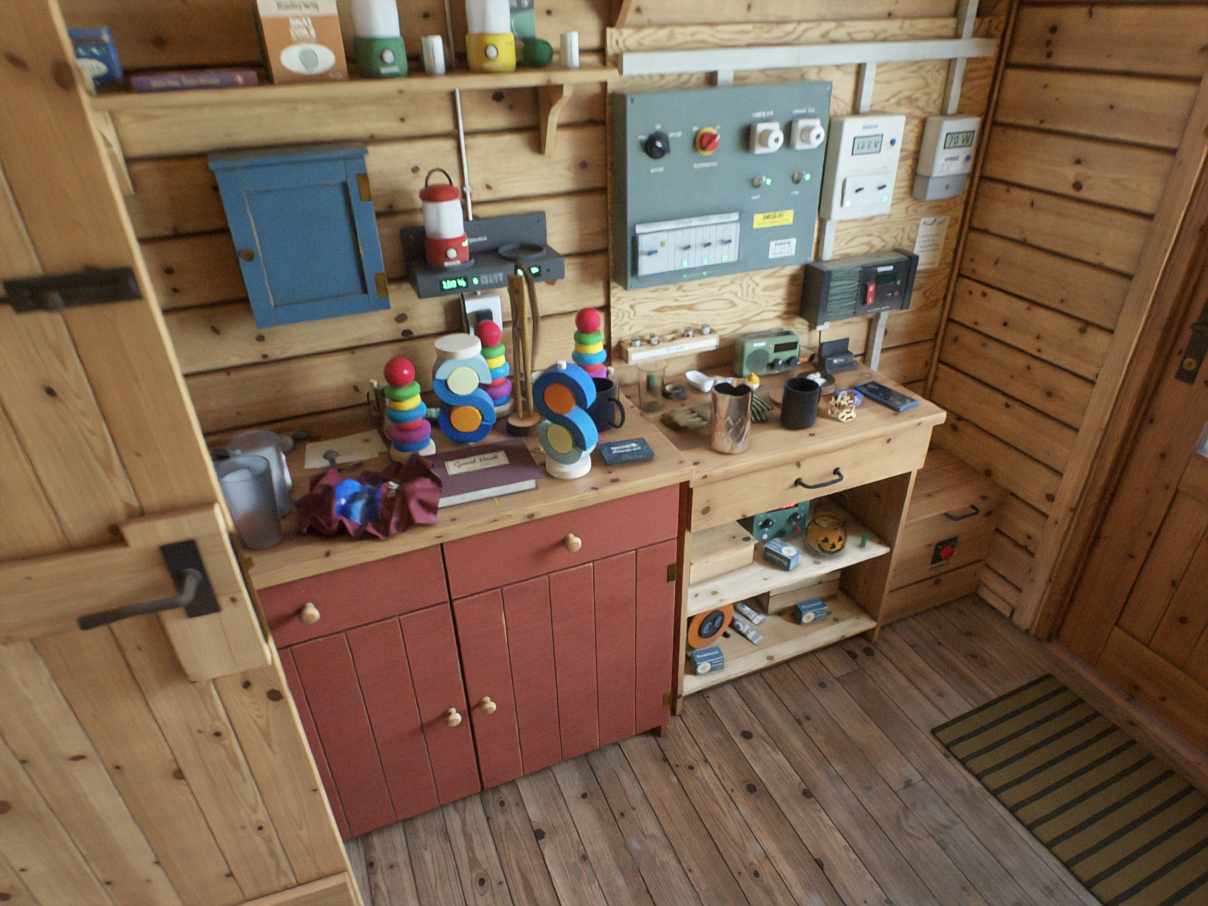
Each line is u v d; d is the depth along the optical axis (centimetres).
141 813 119.5
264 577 126.3
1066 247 190.9
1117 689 210.2
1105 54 171.8
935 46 181.7
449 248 152.4
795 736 198.6
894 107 188.7
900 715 203.7
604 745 188.0
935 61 187.0
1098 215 181.5
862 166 185.6
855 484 184.7
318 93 124.0
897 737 197.7
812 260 201.5
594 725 182.7
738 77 169.2
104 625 101.4
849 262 200.5
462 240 153.6
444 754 167.0
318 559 128.9
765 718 203.7
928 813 179.1
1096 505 199.8
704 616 205.4
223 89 119.8
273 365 161.2
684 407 187.1
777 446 170.1
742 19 164.6
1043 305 202.5
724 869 168.5
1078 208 185.8
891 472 188.0
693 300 192.9
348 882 141.4
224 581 101.6
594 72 139.5
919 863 168.8
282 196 138.5
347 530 135.7
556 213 169.1
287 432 169.0
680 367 202.8
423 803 172.0
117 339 84.7
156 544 95.9
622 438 162.4
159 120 132.8
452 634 151.1
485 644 155.9
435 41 133.2
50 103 72.5
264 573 126.0
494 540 143.9
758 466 166.5
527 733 174.5
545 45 141.6
